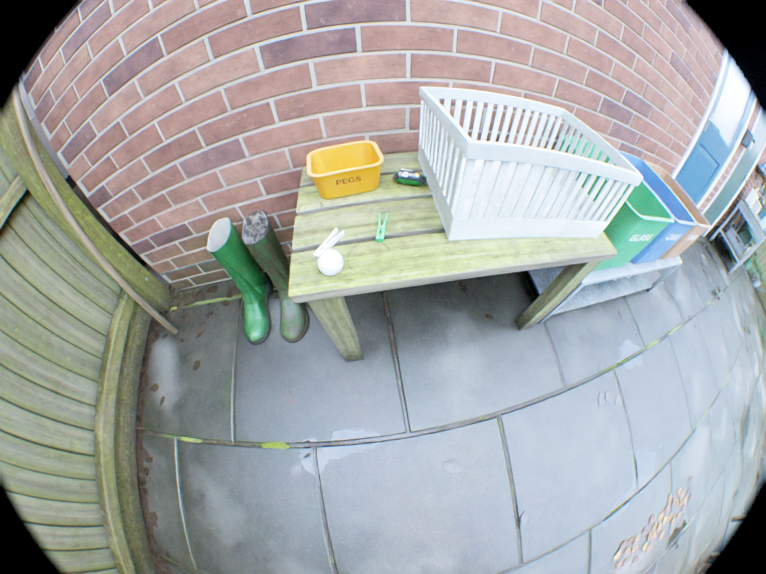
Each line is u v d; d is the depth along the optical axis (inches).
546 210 18.83
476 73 17.00
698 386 22.01
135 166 17.17
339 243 18.01
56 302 14.20
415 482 24.24
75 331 17.55
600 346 30.58
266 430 27.64
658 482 16.11
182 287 38.75
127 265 26.71
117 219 21.68
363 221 18.58
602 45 10.07
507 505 21.42
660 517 11.68
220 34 9.87
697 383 22.42
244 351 33.20
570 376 28.96
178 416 27.74
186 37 8.56
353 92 18.42
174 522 18.51
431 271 16.04
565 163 10.95
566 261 16.68
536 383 29.10
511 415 27.41
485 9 10.61
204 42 9.91
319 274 16.28
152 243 27.99
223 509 21.38
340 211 19.31
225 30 9.72
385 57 15.56
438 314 35.06
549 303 25.44
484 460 24.90
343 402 29.55
